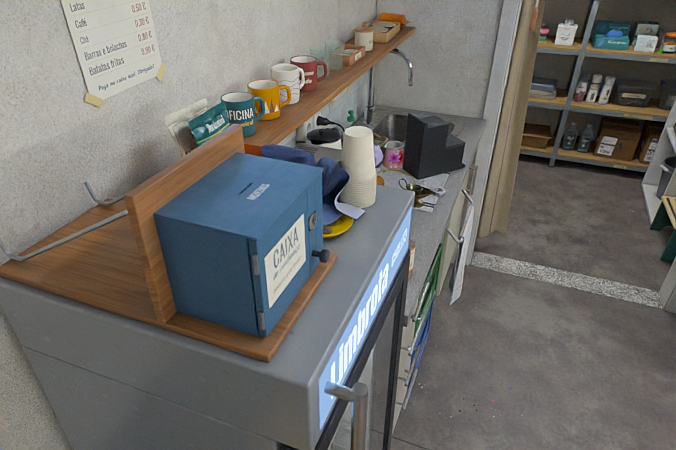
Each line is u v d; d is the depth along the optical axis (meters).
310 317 0.731
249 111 1.208
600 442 1.971
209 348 0.680
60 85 0.874
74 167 0.937
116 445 0.953
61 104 0.884
